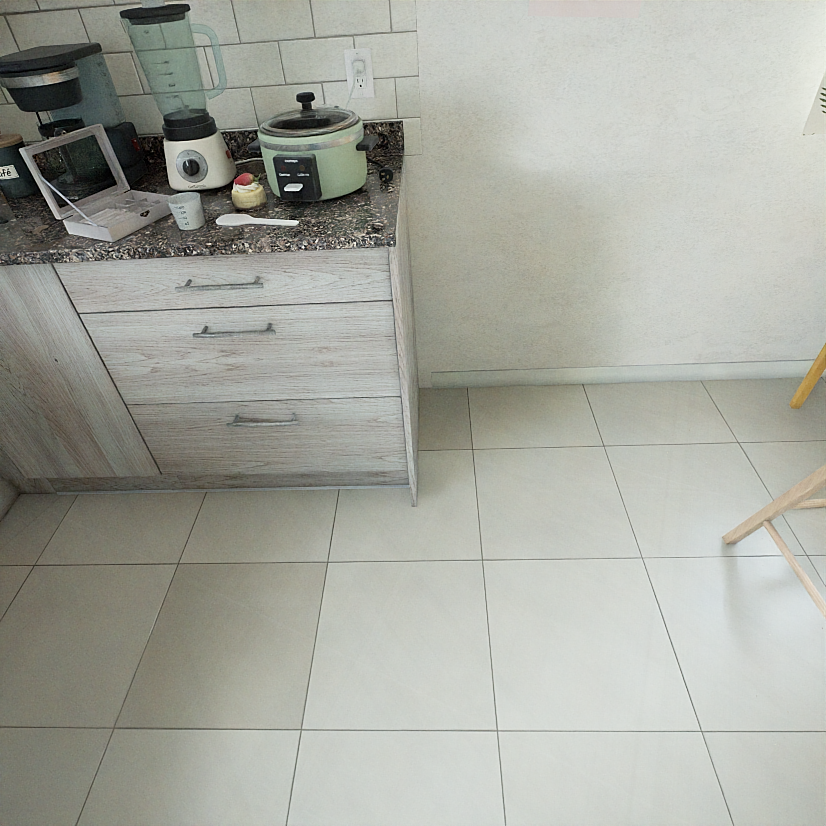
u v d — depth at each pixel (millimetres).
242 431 1575
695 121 1547
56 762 1251
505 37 1429
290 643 1432
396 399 1481
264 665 1392
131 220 1217
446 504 1749
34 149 1166
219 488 1843
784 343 2023
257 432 1576
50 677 1402
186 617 1506
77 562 1666
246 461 1657
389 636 1431
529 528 1660
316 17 1411
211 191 1406
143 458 1661
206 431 1579
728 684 1290
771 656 1332
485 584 1528
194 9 1407
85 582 1611
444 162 1638
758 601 1440
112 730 1298
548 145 1599
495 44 1440
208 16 1416
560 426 1987
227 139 1586
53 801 1193
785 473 1759
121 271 1252
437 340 2055
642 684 1302
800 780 1138
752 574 1499
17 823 1165
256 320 1329
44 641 1478
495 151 1614
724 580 1491
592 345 2052
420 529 1682
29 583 1620
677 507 1685
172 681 1376
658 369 2101
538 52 1449
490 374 2138
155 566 1639
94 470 1702
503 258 1833
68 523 1784
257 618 1491
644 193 1681
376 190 1336
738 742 1198
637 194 1684
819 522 1612
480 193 1695
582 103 1525
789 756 1172
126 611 1531
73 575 1632
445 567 1576
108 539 1725
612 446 1897
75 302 1309
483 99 1525
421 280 1894
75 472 1711
